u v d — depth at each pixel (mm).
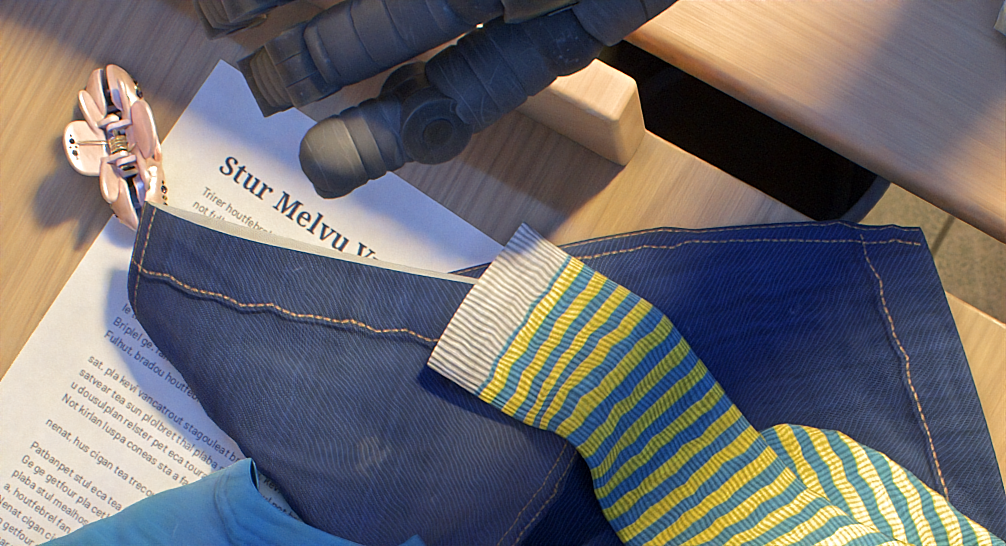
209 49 619
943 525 606
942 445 611
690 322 612
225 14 396
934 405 611
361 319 606
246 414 600
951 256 1370
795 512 597
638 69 1334
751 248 613
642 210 617
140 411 615
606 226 617
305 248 602
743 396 611
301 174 617
